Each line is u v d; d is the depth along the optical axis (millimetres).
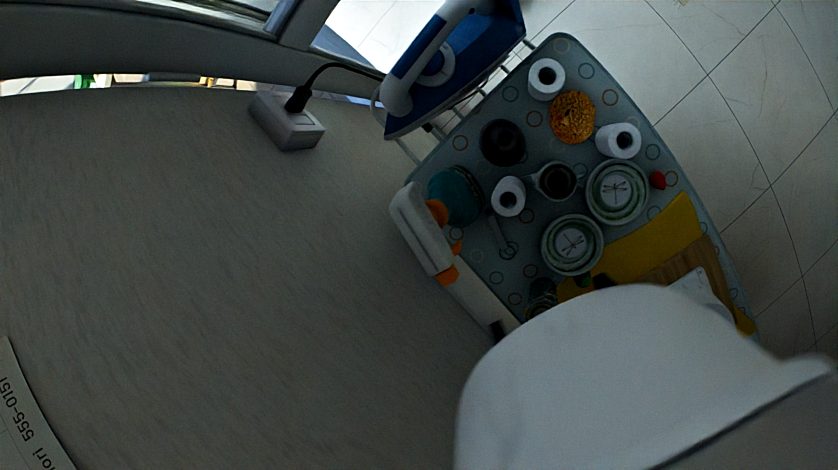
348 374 259
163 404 135
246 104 405
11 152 105
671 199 354
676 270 362
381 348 308
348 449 207
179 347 166
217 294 215
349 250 375
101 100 204
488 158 386
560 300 459
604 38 932
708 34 750
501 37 330
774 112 716
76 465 70
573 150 388
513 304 490
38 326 92
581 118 362
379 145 675
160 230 203
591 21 927
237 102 391
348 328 295
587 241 410
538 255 451
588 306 60
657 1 792
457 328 429
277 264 281
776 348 939
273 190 341
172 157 251
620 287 64
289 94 439
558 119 373
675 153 967
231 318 212
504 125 360
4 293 78
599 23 918
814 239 745
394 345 324
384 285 380
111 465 87
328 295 305
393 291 384
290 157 406
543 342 58
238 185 303
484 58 353
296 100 395
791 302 862
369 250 404
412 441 252
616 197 377
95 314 129
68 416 83
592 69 343
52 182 135
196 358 171
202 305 199
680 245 365
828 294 740
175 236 212
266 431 174
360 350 287
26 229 105
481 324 484
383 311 348
